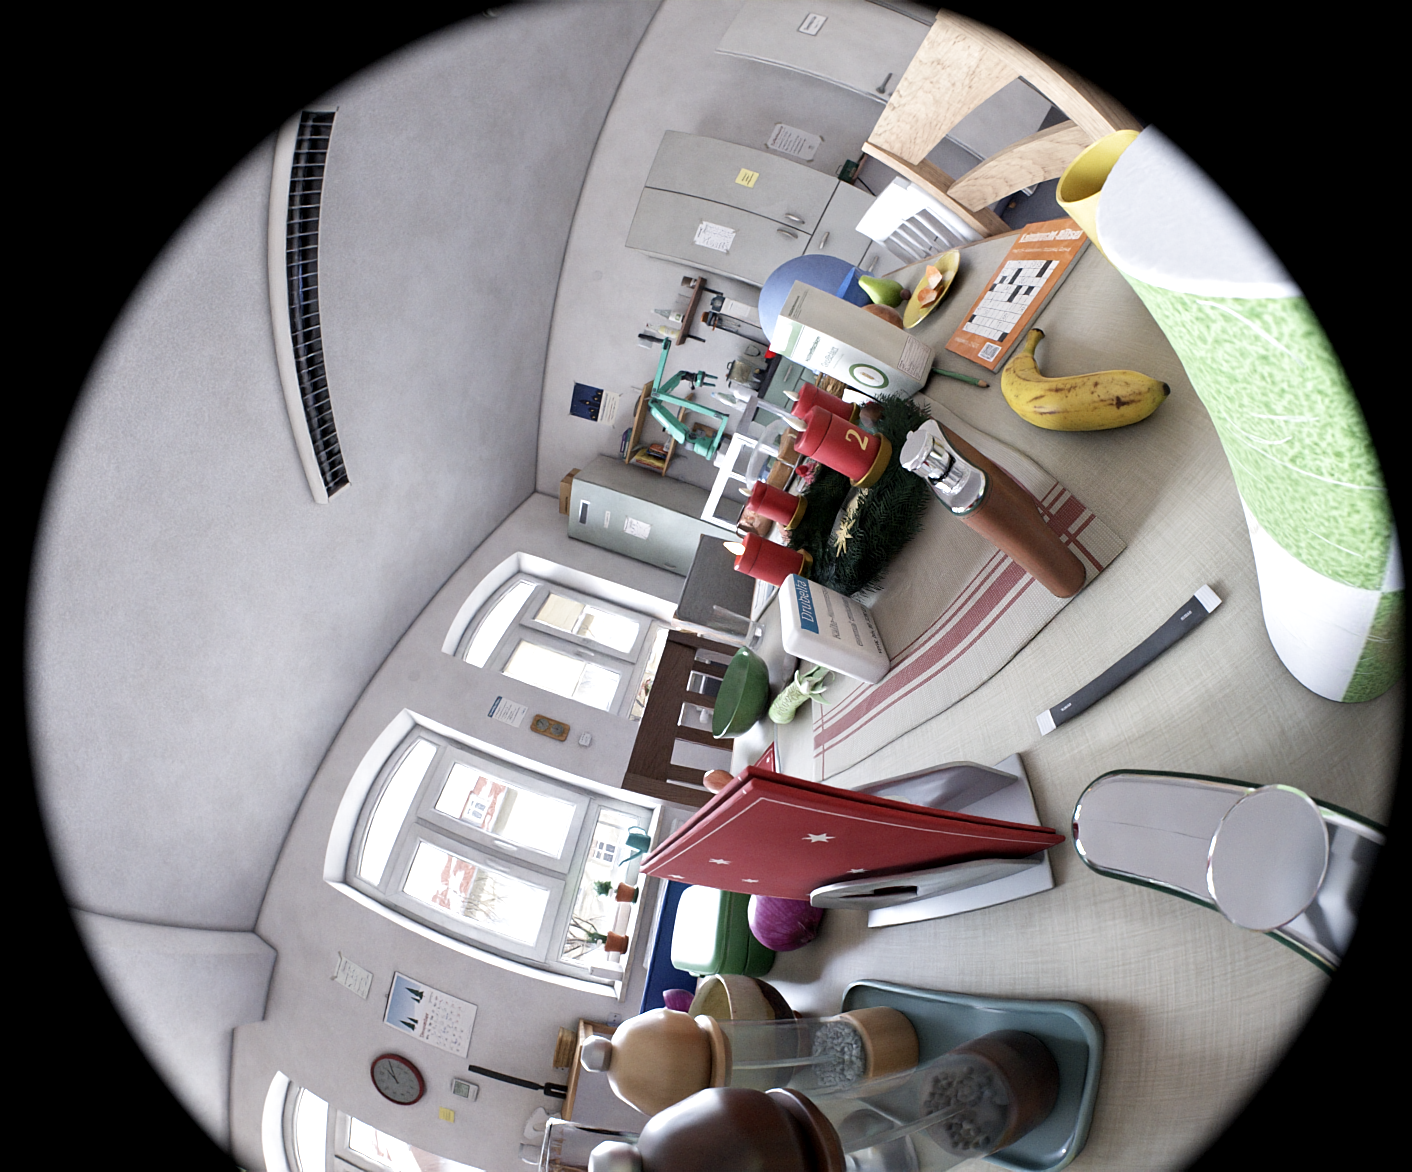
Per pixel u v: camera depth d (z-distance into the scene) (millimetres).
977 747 191
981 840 106
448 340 1205
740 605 1075
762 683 546
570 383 2349
